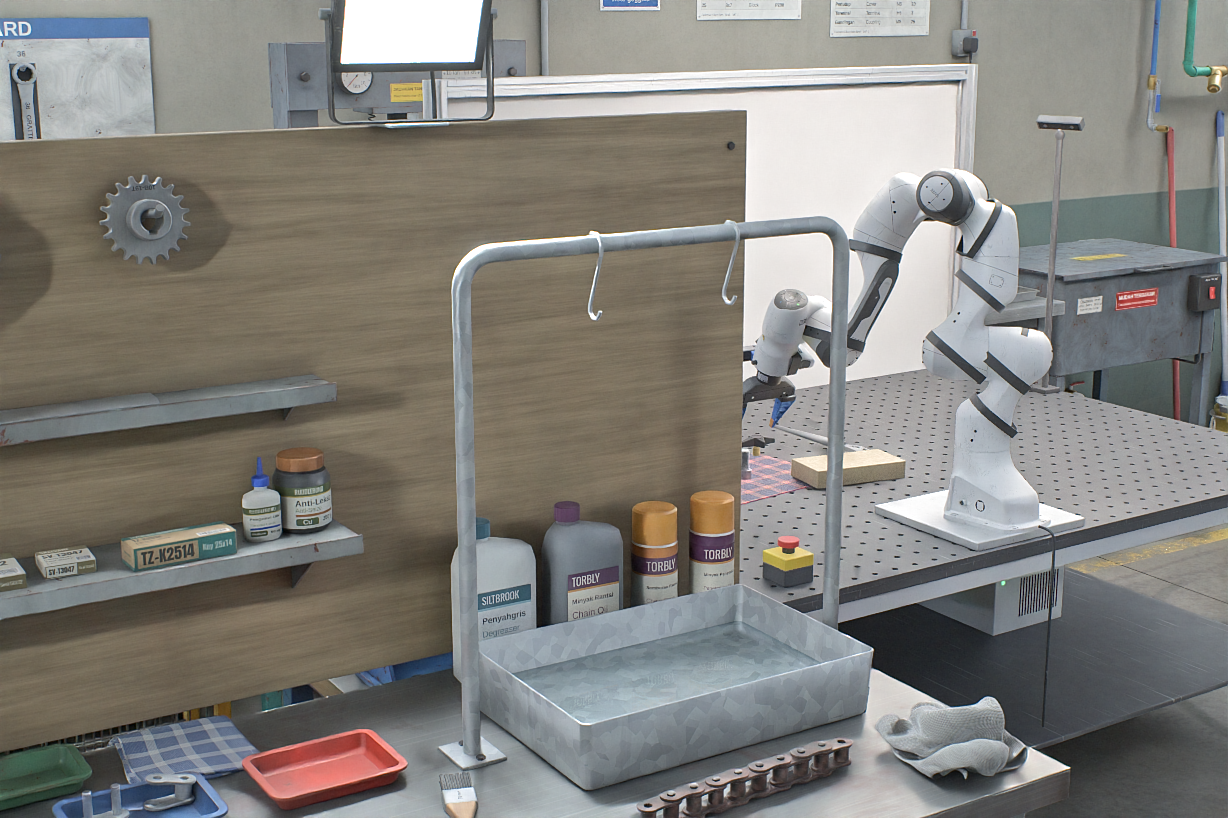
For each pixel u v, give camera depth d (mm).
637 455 2442
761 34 5268
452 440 2274
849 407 4424
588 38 4944
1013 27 5824
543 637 2244
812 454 3968
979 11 5727
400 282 2186
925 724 2041
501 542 2256
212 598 2135
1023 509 3349
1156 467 3858
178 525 2091
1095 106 6113
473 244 2232
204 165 2018
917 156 4704
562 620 2319
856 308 3465
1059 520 3408
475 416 2286
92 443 2013
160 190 1962
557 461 2371
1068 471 3825
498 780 2002
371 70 2089
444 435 2266
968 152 4764
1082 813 3741
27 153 1907
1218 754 4033
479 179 2217
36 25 4103
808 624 2280
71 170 1937
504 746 2093
